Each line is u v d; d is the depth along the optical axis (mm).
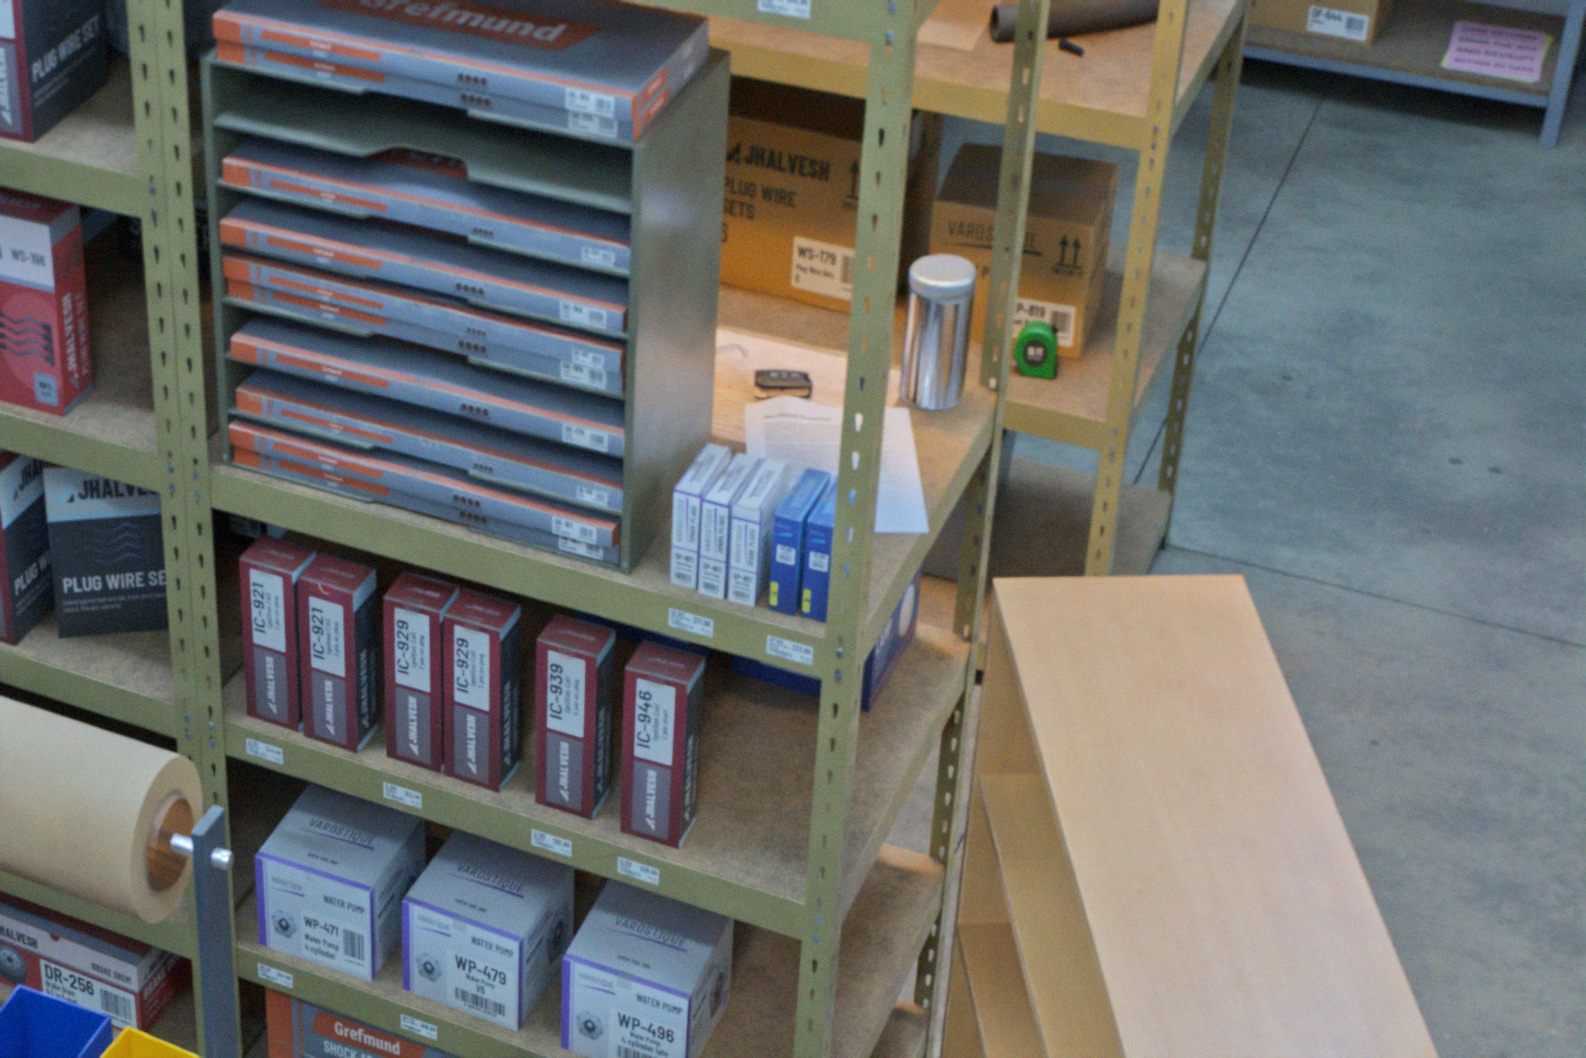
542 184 2954
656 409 3079
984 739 3224
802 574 3040
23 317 3400
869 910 3725
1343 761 4493
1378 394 5402
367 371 3168
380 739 3481
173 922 3759
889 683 3536
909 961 3678
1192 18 4345
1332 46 6400
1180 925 2653
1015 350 4432
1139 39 4289
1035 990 2948
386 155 3128
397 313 3112
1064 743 2885
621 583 3115
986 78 4196
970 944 3333
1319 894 2681
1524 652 4711
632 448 3036
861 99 4606
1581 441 5239
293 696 3473
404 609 3323
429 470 3213
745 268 4699
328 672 3419
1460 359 5497
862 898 3745
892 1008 3643
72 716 4140
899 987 3655
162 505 3401
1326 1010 2552
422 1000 3615
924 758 3475
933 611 4712
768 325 4614
